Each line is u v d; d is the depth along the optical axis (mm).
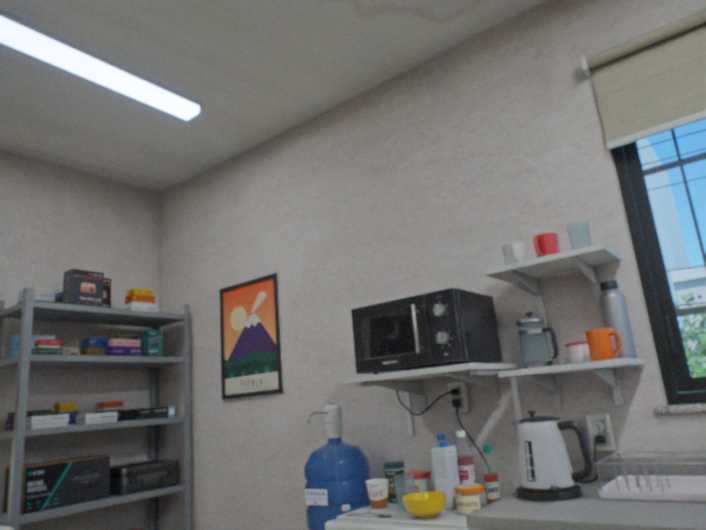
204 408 3091
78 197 3244
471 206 2249
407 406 2282
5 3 1969
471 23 2281
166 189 3660
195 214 3421
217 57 2359
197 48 2291
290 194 2921
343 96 2737
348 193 2670
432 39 2361
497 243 2155
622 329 1743
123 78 2360
